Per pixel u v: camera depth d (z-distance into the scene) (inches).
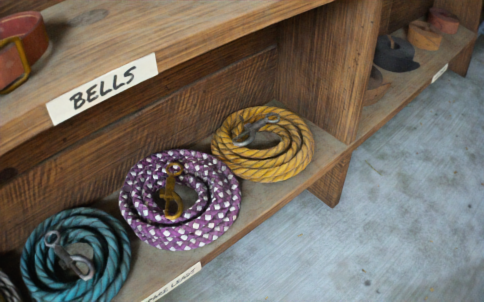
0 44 8.51
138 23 11.87
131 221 18.76
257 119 24.56
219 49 22.06
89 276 15.51
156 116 21.48
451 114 37.22
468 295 22.11
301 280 24.73
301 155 21.32
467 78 42.57
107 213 19.23
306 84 24.77
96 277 16.15
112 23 12.02
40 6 13.63
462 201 28.68
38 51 9.98
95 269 16.20
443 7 40.17
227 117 24.44
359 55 20.21
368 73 20.98
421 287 23.43
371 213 28.53
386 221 27.89
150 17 12.17
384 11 33.35
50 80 9.65
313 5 14.28
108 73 9.86
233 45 22.66
